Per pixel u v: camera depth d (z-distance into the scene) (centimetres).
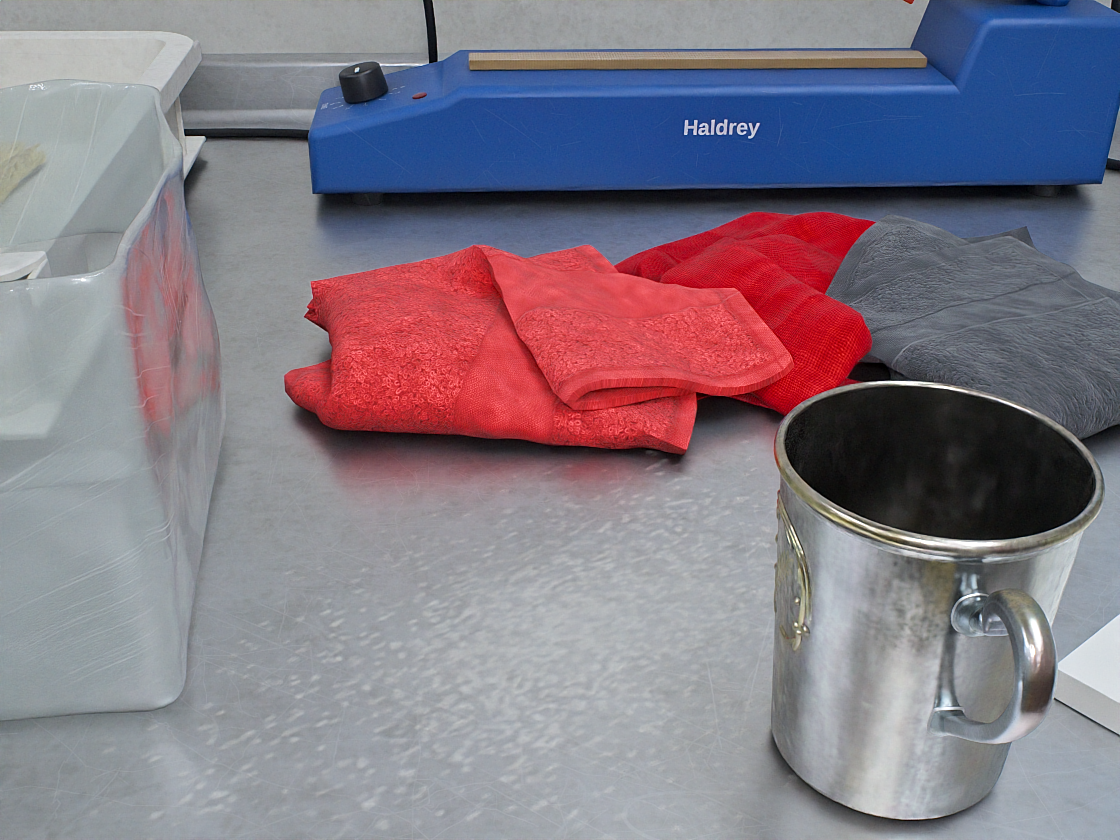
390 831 34.2
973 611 29.5
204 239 69.7
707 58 74.7
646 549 45.5
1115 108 74.1
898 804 34.0
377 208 74.1
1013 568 29.8
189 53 75.0
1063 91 73.3
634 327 54.8
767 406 54.0
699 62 74.6
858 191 77.7
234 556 44.8
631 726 37.8
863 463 36.7
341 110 73.7
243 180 77.9
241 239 69.8
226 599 42.7
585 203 75.3
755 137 73.4
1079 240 71.3
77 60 77.7
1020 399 50.2
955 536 37.2
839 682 32.7
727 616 42.3
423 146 72.2
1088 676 38.3
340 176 72.8
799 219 68.3
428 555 45.0
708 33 91.1
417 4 88.8
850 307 53.7
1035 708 27.0
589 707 38.5
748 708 38.5
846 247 67.1
